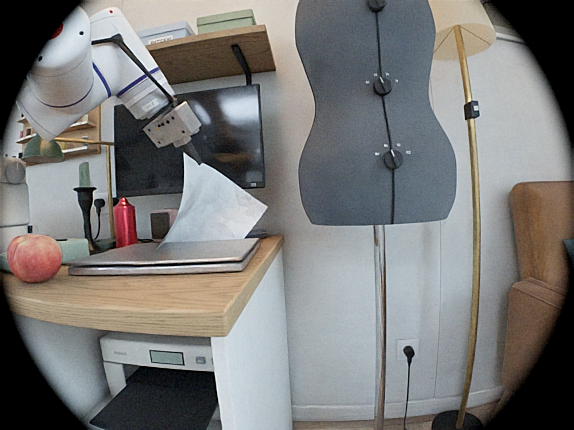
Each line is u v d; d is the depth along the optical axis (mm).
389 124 507
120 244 681
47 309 276
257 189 909
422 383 882
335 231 890
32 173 1002
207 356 507
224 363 277
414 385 885
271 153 899
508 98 811
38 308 278
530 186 714
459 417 746
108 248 710
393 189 496
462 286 856
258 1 880
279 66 884
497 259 840
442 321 867
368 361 897
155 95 450
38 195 1002
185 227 623
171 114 475
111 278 389
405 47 510
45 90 275
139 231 958
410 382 886
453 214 850
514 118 813
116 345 527
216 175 627
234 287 327
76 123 897
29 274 327
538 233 685
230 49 733
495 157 827
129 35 399
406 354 846
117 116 780
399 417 883
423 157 496
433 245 860
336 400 915
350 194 519
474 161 710
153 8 919
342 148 522
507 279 838
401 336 883
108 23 367
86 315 270
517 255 832
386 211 509
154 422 412
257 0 880
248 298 348
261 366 445
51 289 326
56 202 993
